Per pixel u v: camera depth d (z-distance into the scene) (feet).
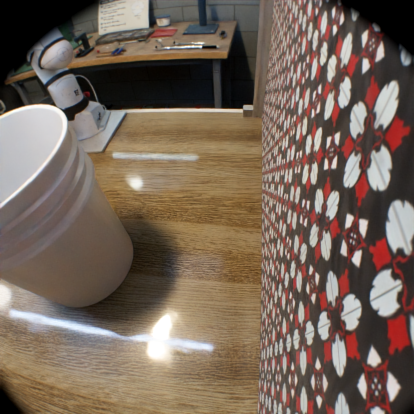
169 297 1.816
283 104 1.301
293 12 0.995
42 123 1.321
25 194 0.880
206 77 6.647
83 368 1.549
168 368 1.547
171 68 6.508
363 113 0.388
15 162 1.479
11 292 1.870
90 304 1.776
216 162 2.615
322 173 0.607
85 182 1.239
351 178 0.437
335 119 0.523
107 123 3.097
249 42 5.666
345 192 0.462
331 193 0.538
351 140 0.439
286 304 0.921
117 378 1.515
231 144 2.774
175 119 3.117
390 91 0.301
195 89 7.014
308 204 0.722
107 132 2.976
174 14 5.223
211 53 3.966
